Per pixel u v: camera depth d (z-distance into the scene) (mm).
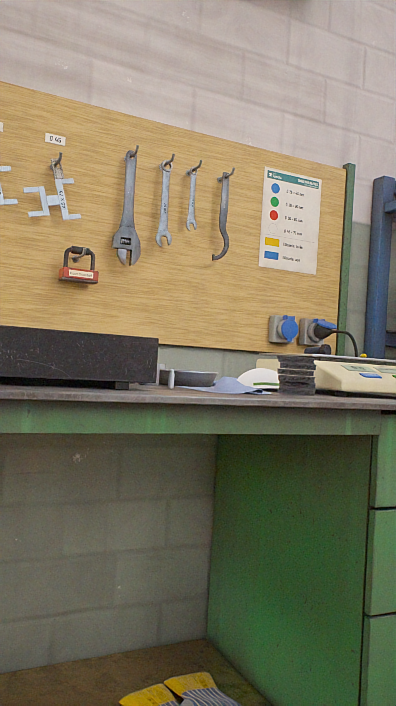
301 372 1200
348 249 1876
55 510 1510
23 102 1443
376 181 1941
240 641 1503
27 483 1479
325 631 1213
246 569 1498
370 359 1407
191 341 1646
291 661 1309
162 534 1641
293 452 1349
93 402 866
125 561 1594
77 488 1535
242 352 1749
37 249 1459
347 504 1176
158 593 1637
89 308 1518
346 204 1871
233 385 1137
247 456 1527
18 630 1474
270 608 1393
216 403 915
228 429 966
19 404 820
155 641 1635
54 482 1509
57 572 1514
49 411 838
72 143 1495
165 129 1606
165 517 1644
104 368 942
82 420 859
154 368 981
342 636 1167
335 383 1247
